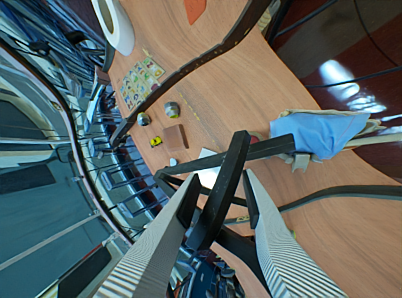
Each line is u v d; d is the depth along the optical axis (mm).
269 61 231
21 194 2608
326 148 156
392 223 218
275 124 195
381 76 717
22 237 2444
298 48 812
